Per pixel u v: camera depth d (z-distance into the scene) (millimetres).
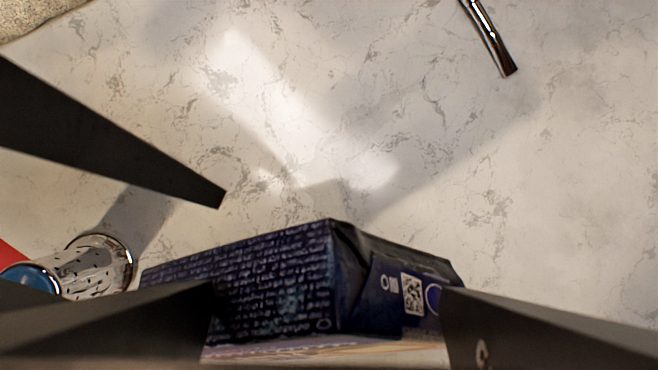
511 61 277
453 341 127
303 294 119
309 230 128
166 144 281
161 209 282
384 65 283
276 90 282
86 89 279
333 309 111
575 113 286
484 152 285
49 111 91
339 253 120
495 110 285
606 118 286
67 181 280
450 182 285
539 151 286
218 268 145
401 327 131
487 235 286
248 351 152
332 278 115
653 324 290
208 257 151
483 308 106
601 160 287
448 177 285
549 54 285
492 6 284
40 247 281
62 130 94
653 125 287
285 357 192
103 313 70
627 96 286
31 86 87
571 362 69
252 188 283
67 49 279
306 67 282
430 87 284
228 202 283
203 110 281
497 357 97
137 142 109
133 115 280
